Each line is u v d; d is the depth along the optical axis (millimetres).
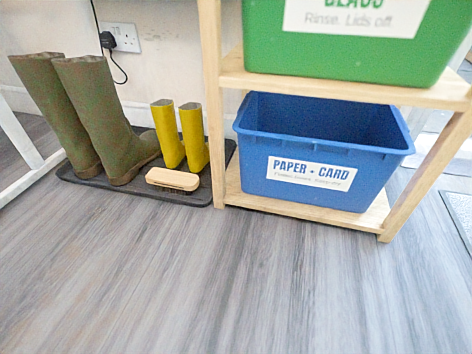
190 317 511
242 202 690
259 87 465
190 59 825
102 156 719
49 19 862
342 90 431
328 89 436
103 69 607
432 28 370
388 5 365
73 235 662
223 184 671
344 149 531
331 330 493
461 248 631
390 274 580
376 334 488
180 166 846
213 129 552
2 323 503
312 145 544
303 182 625
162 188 790
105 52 888
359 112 757
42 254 620
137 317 511
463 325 500
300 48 435
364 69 431
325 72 451
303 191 648
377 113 727
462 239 649
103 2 779
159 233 667
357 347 472
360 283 564
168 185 743
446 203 741
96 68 585
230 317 511
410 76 420
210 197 758
